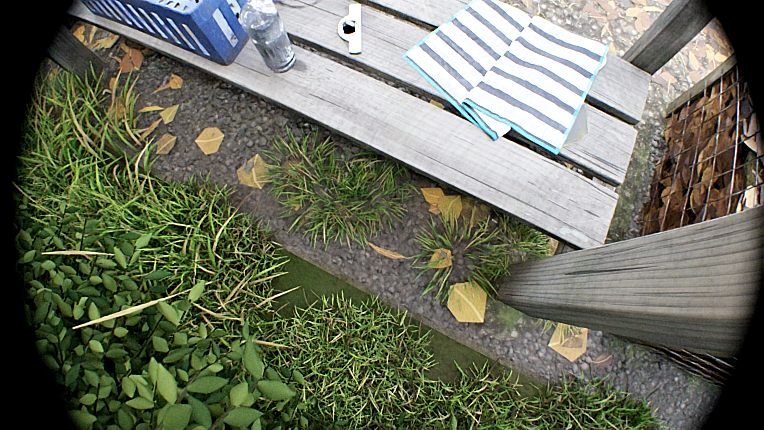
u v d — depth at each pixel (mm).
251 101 708
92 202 634
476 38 506
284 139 687
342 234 628
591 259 343
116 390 330
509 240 634
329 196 652
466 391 573
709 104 544
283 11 527
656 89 699
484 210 644
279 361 591
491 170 461
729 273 165
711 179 466
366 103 487
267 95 493
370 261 630
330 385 576
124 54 749
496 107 475
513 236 635
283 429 492
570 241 439
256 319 608
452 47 503
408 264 628
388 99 487
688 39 403
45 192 643
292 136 667
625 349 585
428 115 481
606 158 462
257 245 626
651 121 682
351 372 563
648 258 251
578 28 735
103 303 433
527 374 582
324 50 518
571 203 449
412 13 520
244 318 603
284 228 647
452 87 488
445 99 488
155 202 639
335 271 628
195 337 552
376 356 574
